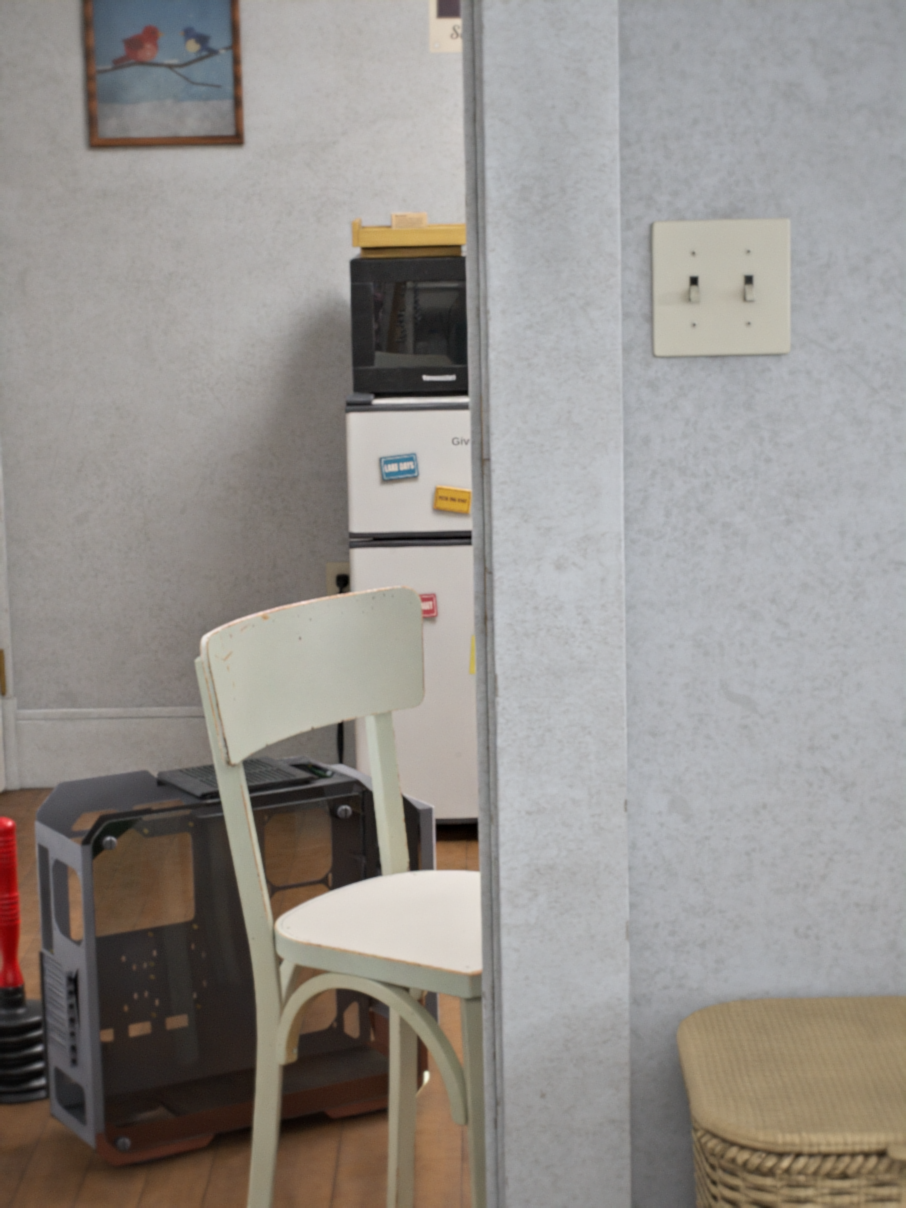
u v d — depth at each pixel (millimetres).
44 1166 3526
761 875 2308
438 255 5083
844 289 2223
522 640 2253
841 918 2314
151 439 5576
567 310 2206
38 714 5665
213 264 5513
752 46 2190
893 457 2246
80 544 5615
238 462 5582
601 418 2221
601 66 2173
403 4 5421
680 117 2200
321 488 5589
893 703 2281
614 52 2171
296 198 5489
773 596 2267
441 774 5126
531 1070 2317
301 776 3577
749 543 2259
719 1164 2007
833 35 2188
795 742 2288
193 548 5613
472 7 2225
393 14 5424
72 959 3482
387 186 5482
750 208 2212
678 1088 2341
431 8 5420
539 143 2184
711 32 2189
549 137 2183
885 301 2224
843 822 2299
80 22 5434
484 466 2251
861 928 2315
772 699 2282
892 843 2302
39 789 5676
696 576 2265
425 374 5103
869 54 2190
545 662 2256
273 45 5437
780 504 2254
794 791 2295
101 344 5543
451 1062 2821
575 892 2290
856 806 2297
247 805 2974
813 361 2233
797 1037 2162
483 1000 2370
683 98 2198
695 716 2285
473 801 5134
